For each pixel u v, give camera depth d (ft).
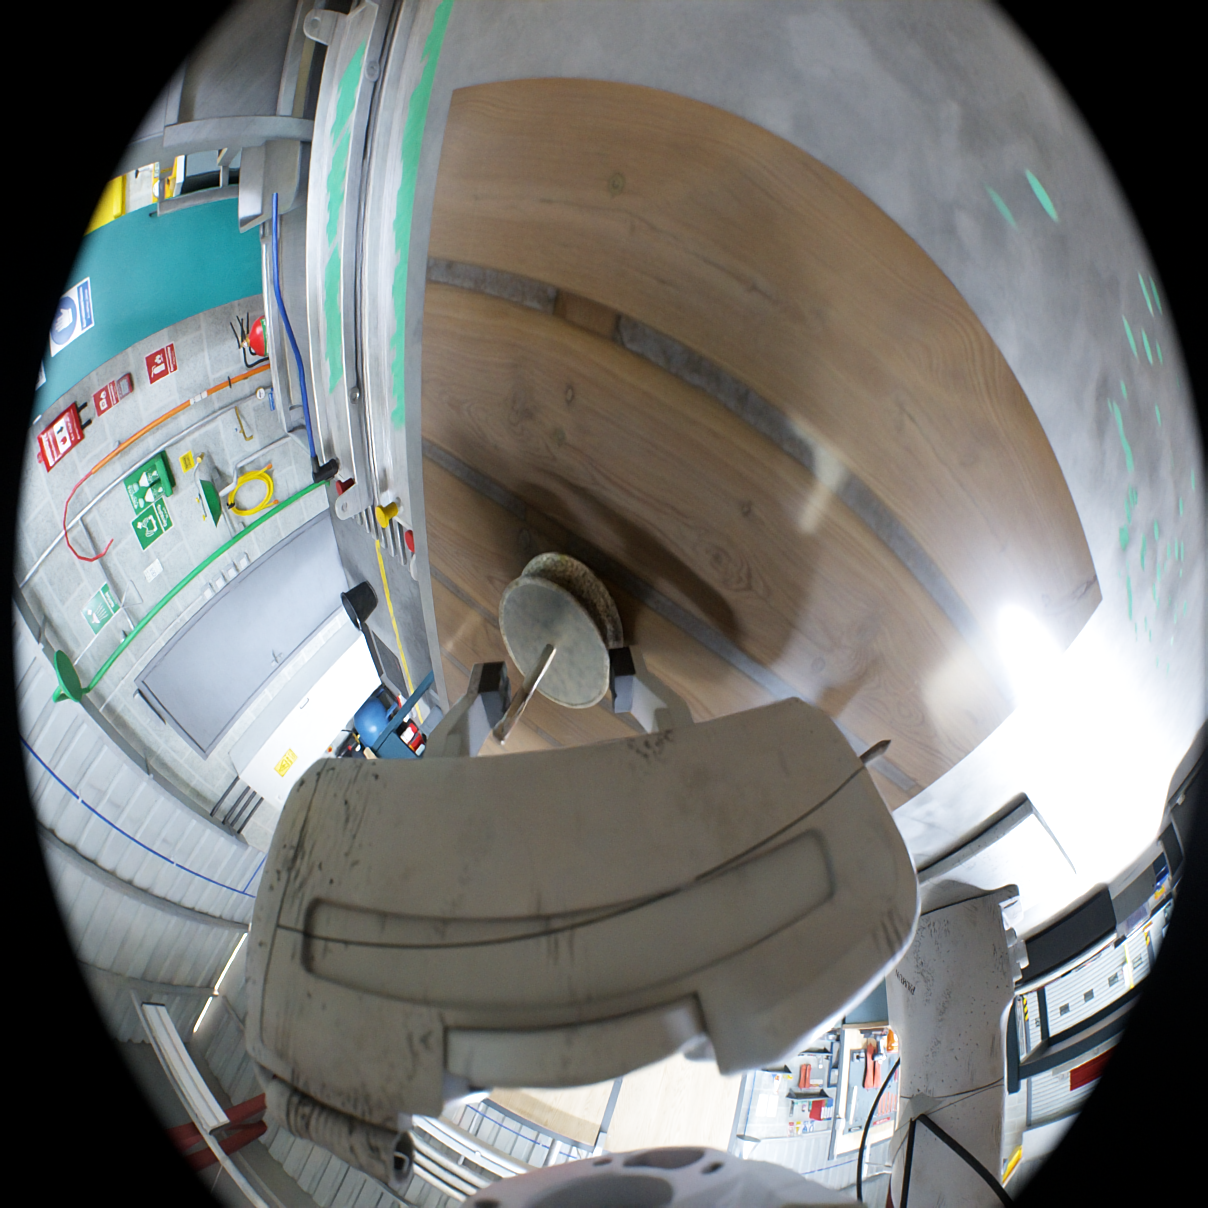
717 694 0.450
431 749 0.291
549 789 0.246
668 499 0.342
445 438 0.417
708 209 0.189
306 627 7.078
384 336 0.679
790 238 0.176
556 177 0.207
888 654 0.308
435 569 0.584
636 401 0.302
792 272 0.190
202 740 3.627
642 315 0.258
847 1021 4.724
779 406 0.251
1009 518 0.168
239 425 3.351
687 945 0.168
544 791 0.245
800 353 0.221
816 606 0.326
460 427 0.398
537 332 0.299
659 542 0.372
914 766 0.358
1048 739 0.203
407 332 0.351
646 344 0.271
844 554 0.285
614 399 0.310
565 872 0.199
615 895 0.188
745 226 0.186
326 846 0.174
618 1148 2.788
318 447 1.517
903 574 0.261
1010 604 0.196
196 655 3.365
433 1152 3.679
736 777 0.254
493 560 0.500
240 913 4.734
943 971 0.365
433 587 0.619
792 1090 7.918
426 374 0.373
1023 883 0.297
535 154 0.197
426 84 0.280
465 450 0.414
